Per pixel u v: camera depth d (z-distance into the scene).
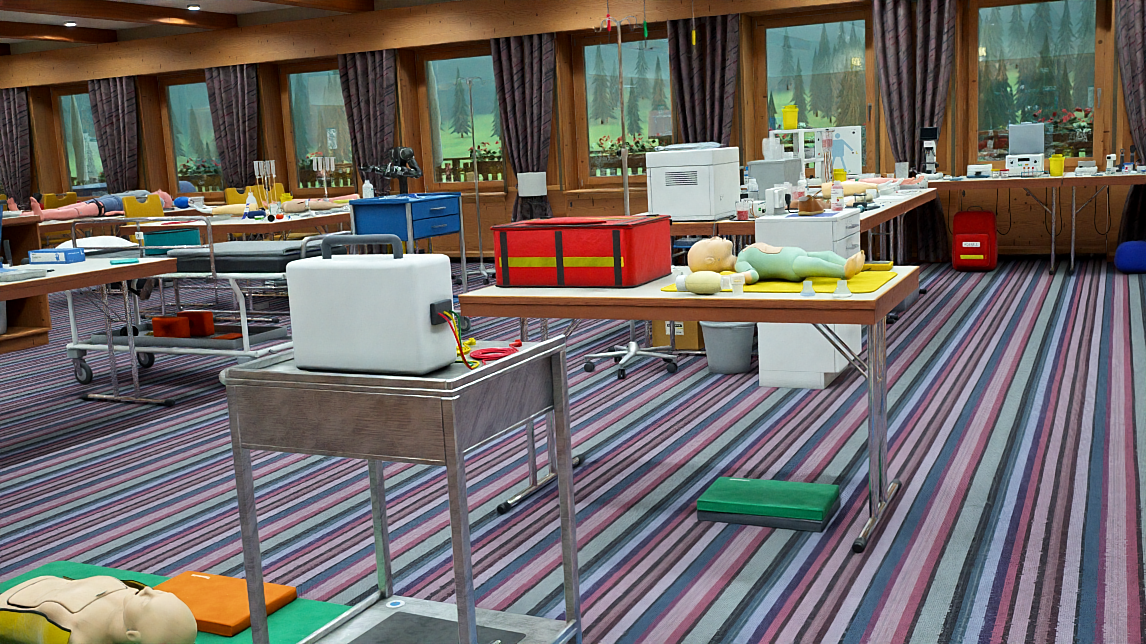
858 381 5.389
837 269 3.328
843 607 2.866
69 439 5.099
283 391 2.058
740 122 10.297
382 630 2.393
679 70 10.409
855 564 3.142
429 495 3.981
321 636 2.376
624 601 2.977
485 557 3.351
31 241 7.833
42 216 10.031
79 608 2.758
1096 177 8.307
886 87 9.580
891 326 6.804
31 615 2.775
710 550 3.308
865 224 5.744
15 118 14.211
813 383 5.283
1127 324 6.454
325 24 11.900
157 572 3.377
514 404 2.147
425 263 2.008
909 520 3.467
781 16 10.315
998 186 8.612
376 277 2.011
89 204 10.500
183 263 5.836
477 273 10.143
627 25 10.654
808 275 3.357
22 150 14.245
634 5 10.393
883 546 3.265
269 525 3.752
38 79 13.858
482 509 3.796
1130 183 8.220
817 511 3.401
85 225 10.129
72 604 2.762
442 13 11.274
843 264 3.434
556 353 2.271
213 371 6.555
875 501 3.407
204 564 3.422
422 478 4.192
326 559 3.407
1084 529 3.312
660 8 10.291
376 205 6.959
